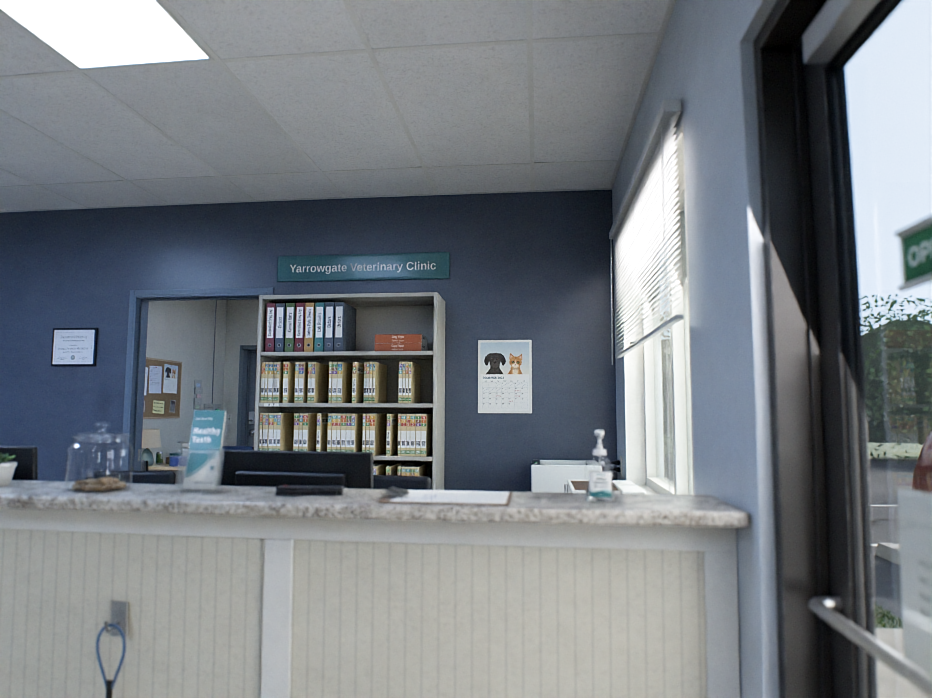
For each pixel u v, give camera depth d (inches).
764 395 54.94
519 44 94.60
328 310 149.76
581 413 153.08
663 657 60.10
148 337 255.45
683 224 106.70
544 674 61.17
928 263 38.91
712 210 67.99
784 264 54.26
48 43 93.56
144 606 66.25
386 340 148.69
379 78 104.70
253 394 321.78
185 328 282.89
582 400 153.35
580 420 152.96
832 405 50.71
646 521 56.57
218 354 312.48
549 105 113.86
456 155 136.81
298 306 150.69
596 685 60.54
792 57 55.84
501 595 62.32
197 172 146.79
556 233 157.86
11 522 68.33
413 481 113.33
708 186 69.45
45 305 171.75
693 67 75.21
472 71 102.38
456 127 123.07
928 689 33.51
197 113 117.05
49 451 167.60
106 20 88.12
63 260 172.40
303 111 116.48
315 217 165.32
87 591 67.11
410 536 63.38
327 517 59.88
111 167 143.46
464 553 63.10
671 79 87.46
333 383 147.88
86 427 167.04
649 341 135.72
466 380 156.93
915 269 40.30
